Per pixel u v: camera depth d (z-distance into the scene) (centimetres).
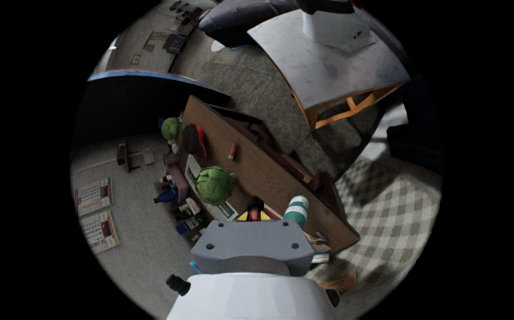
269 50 18.8
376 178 29.9
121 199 28.4
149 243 26.9
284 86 85.8
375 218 18.7
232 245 7.3
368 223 20.5
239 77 105.6
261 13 22.8
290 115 90.3
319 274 20.2
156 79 40.7
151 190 50.6
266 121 102.6
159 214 44.1
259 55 86.9
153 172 60.5
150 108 52.7
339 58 11.7
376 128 47.0
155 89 46.0
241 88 107.6
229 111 63.1
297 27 12.3
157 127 69.4
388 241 7.7
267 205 31.4
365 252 12.9
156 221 39.6
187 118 45.0
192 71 150.7
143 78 30.8
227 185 25.8
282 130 96.9
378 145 39.0
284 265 5.2
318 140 83.1
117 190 28.5
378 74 7.5
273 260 5.3
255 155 30.1
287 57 17.6
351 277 9.1
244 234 9.0
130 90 27.4
